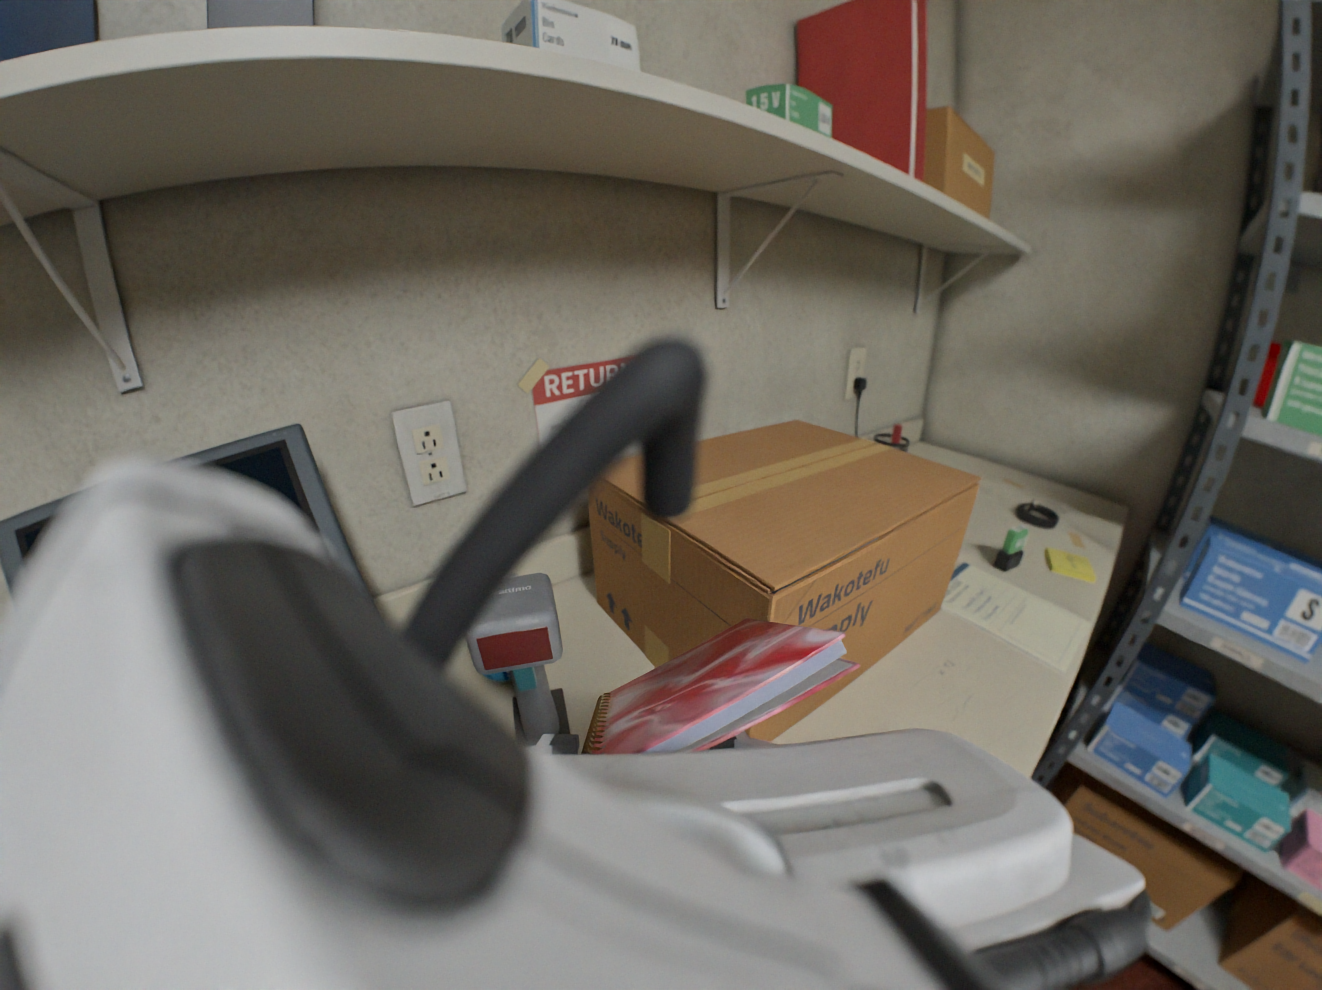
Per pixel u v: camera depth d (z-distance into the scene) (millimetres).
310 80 193
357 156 332
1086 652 996
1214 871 509
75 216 233
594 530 568
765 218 671
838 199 599
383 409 470
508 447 575
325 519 360
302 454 356
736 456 558
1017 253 873
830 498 442
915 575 464
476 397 527
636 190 538
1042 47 654
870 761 111
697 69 509
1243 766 541
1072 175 733
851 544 361
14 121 109
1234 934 485
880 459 542
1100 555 668
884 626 467
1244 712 659
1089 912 55
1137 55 514
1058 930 55
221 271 331
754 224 664
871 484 471
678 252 608
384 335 443
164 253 295
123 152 192
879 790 97
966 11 735
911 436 1222
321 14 281
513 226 475
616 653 544
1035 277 888
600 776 116
